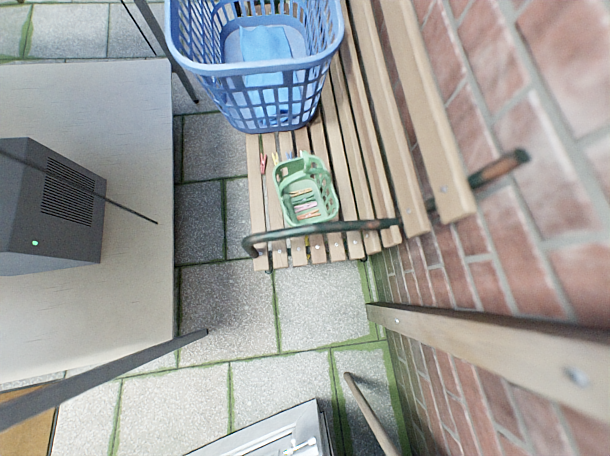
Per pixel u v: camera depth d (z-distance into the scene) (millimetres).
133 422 909
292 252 656
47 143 976
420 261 652
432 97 360
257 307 1025
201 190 1177
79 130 996
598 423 304
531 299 356
